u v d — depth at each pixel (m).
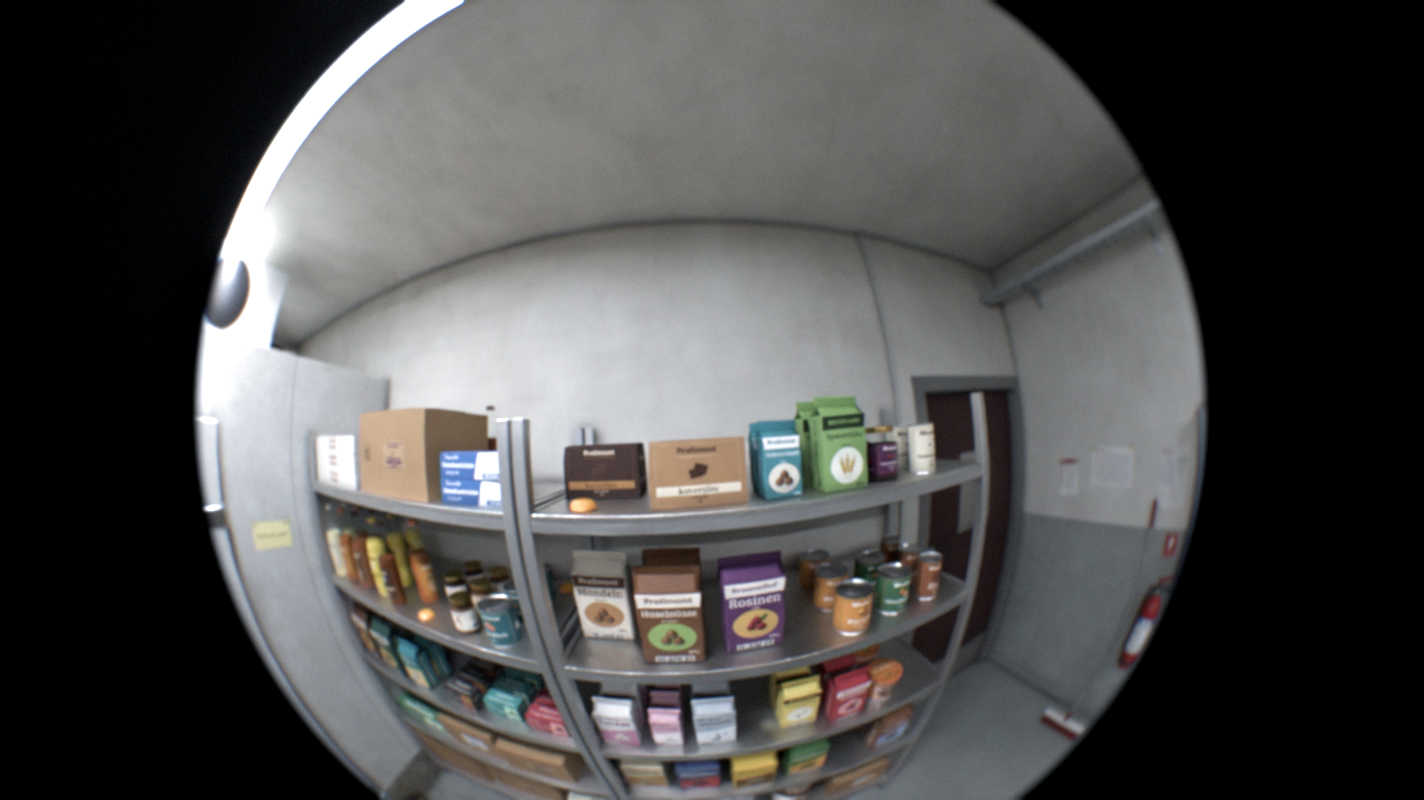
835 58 0.341
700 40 0.333
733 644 0.555
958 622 0.538
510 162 0.635
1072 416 0.757
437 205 0.676
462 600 0.517
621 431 1.030
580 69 0.374
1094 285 0.469
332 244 0.477
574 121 0.553
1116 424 0.438
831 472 0.580
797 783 0.428
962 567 1.094
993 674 0.778
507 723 0.441
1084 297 0.563
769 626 0.565
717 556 1.001
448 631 0.473
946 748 0.450
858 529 1.036
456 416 0.666
